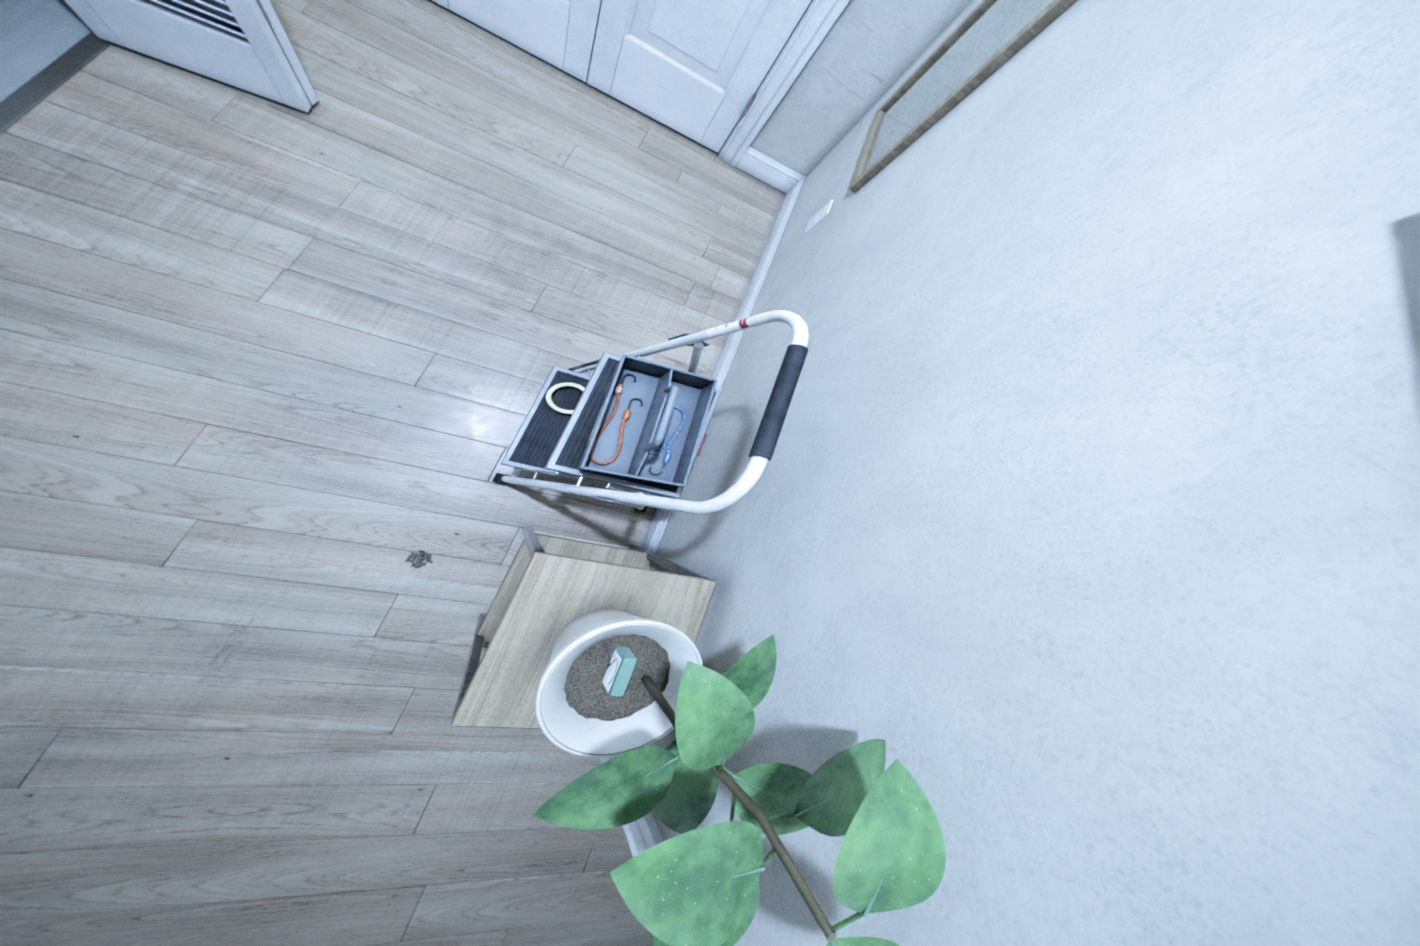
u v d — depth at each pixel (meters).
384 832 1.032
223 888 0.920
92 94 1.036
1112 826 0.289
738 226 1.709
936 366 0.625
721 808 0.596
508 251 1.353
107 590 0.923
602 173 1.518
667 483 0.881
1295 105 0.387
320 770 1.006
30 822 0.838
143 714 0.915
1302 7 0.419
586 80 1.532
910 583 0.502
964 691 0.403
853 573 0.583
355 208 1.211
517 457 1.055
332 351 1.139
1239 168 0.403
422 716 1.093
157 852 0.893
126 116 1.054
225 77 1.112
